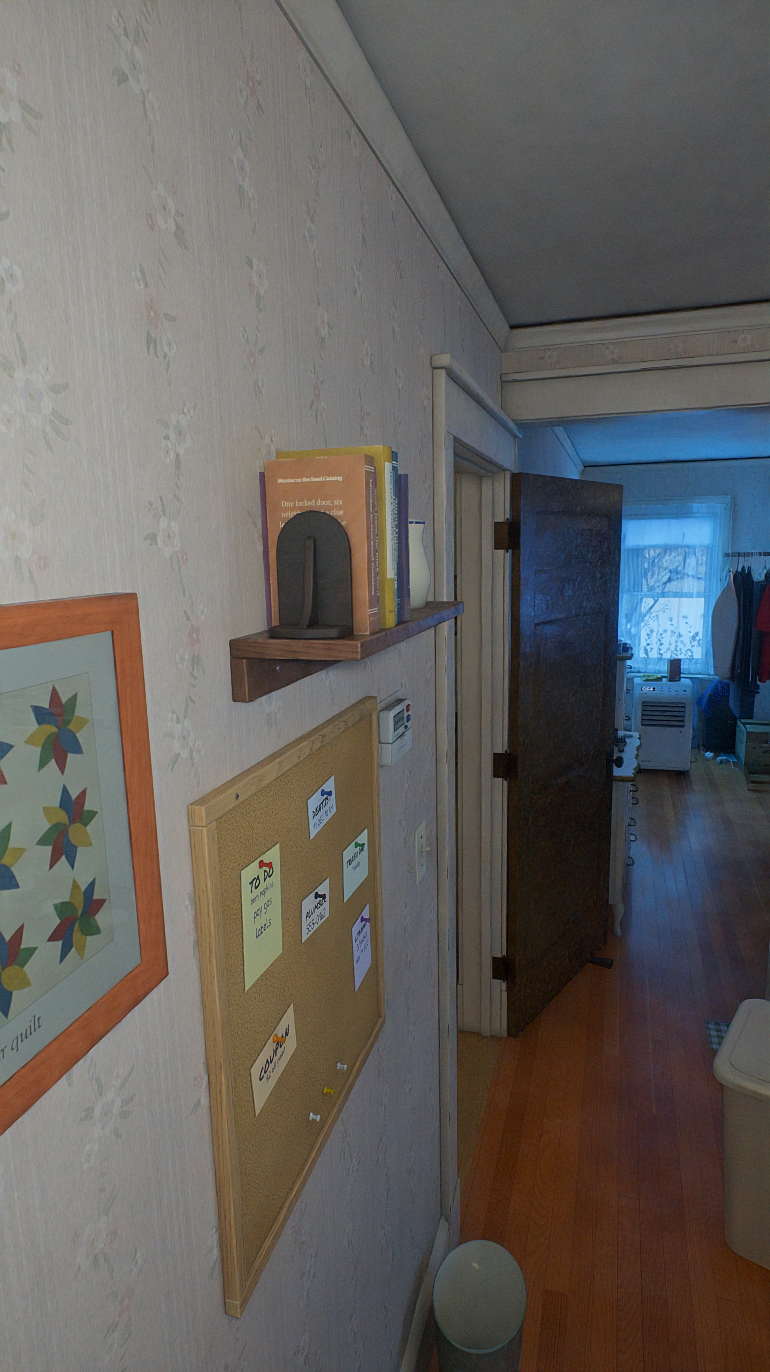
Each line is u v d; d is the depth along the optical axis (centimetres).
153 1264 66.8
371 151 111.9
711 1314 180.6
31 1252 52.4
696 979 317.8
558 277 188.9
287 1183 91.6
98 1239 59.3
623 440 502.0
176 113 64.2
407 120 117.4
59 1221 55.0
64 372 52.5
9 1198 50.2
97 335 55.7
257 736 82.7
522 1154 229.0
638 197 145.7
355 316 107.8
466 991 283.9
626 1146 231.1
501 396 233.6
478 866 273.2
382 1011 125.9
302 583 77.2
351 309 106.1
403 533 87.5
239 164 74.8
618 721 457.6
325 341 97.4
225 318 73.2
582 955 324.0
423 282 142.3
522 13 94.2
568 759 293.5
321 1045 101.0
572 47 100.9
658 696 581.4
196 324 68.3
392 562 82.4
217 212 71.1
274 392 83.9
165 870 66.5
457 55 102.1
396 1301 148.8
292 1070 91.9
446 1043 177.4
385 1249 139.8
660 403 221.2
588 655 298.6
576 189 141.8
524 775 265.1
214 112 70.0
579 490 276.9
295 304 88.3
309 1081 97.3
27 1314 52.2
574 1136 235.5
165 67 62.5
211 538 72.1
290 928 89.8
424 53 101.5
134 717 58.4
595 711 309.6
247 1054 80.1
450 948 174.4
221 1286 79.1
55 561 52.3
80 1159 57.0
